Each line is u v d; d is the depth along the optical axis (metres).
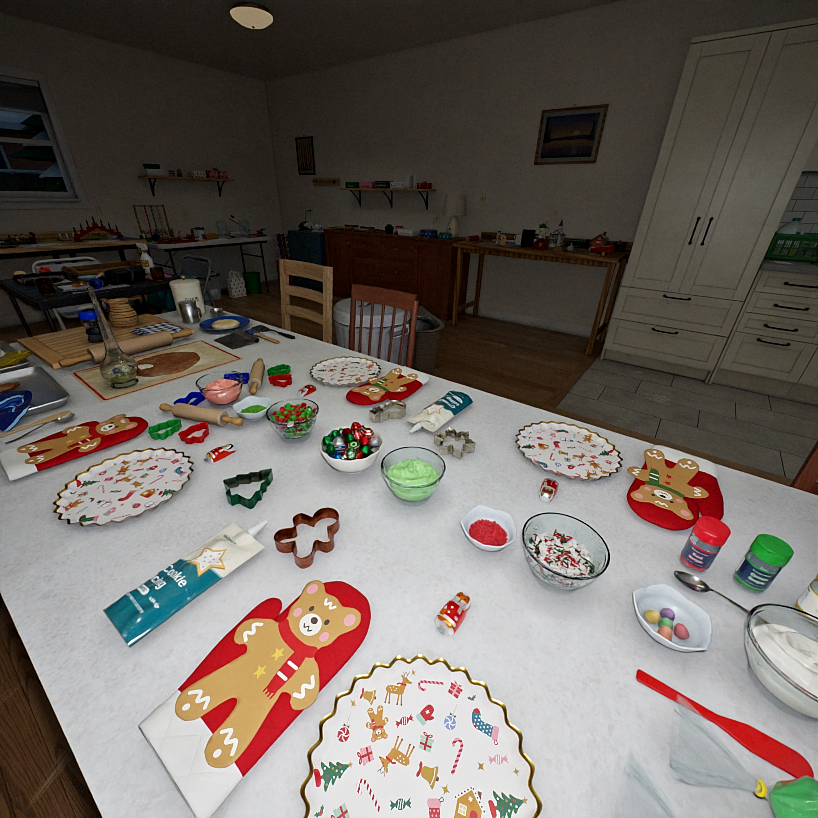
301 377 1.203
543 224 3.737
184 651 0.482
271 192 5.790
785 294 2.569
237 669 0.449
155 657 0.475
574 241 3.587
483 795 0.370
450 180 4.226
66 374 1.192
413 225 4.708
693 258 2.777
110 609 0.498
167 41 3.908
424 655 0.483
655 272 2.949
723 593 0.566
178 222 4.916
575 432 0.947
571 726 0.420
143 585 0.529
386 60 4.152
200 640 0.494
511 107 3.620
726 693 0.451
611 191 3.404
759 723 0.426
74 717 0.420
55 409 1.003
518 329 4.184
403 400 1.080
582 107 3.291
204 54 4.260
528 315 4.273
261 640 0.478
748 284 2.653
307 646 0.472
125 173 4.342
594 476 0.799
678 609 0.526
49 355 1.278
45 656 0.474
